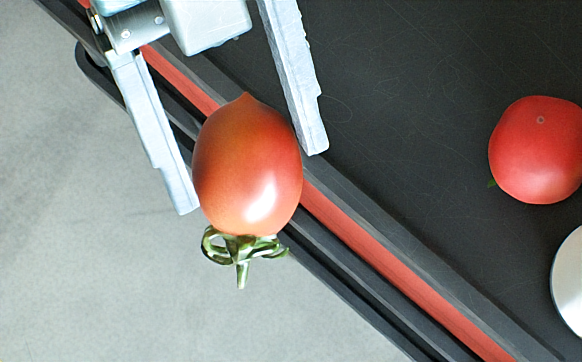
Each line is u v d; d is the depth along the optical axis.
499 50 0.818
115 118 1.692
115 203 1.676
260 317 1.653
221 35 0.552
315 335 1.649
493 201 0.804
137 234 1.670
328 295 1.656
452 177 0.807
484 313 0.773
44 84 1.699
